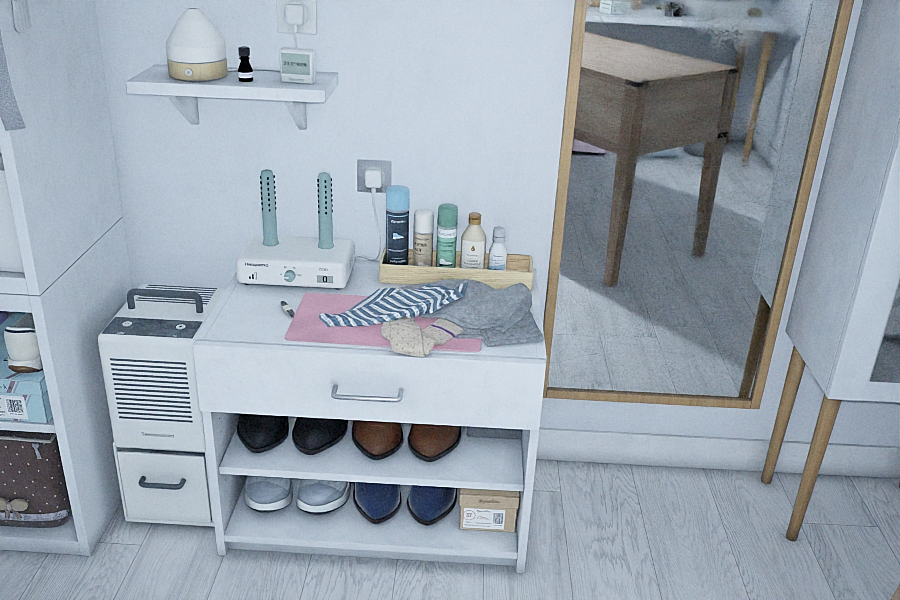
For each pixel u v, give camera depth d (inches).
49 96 63.35
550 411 87.86
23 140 60.01
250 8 71.45
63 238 66.86
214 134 76.36
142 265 82.34
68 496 74.76
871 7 67.07
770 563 77.55
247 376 66.53
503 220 78.91
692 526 81.63
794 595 74.13
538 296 75.03
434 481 71.82
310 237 80.39
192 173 78.05
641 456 89.32
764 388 85.71
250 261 73.36
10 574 72.57
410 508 78.15
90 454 73.89
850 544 80.15
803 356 77.26
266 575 73.86
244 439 74.55
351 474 71.90
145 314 73.37
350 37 72.20
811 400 86.12
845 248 69.74
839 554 78.90
